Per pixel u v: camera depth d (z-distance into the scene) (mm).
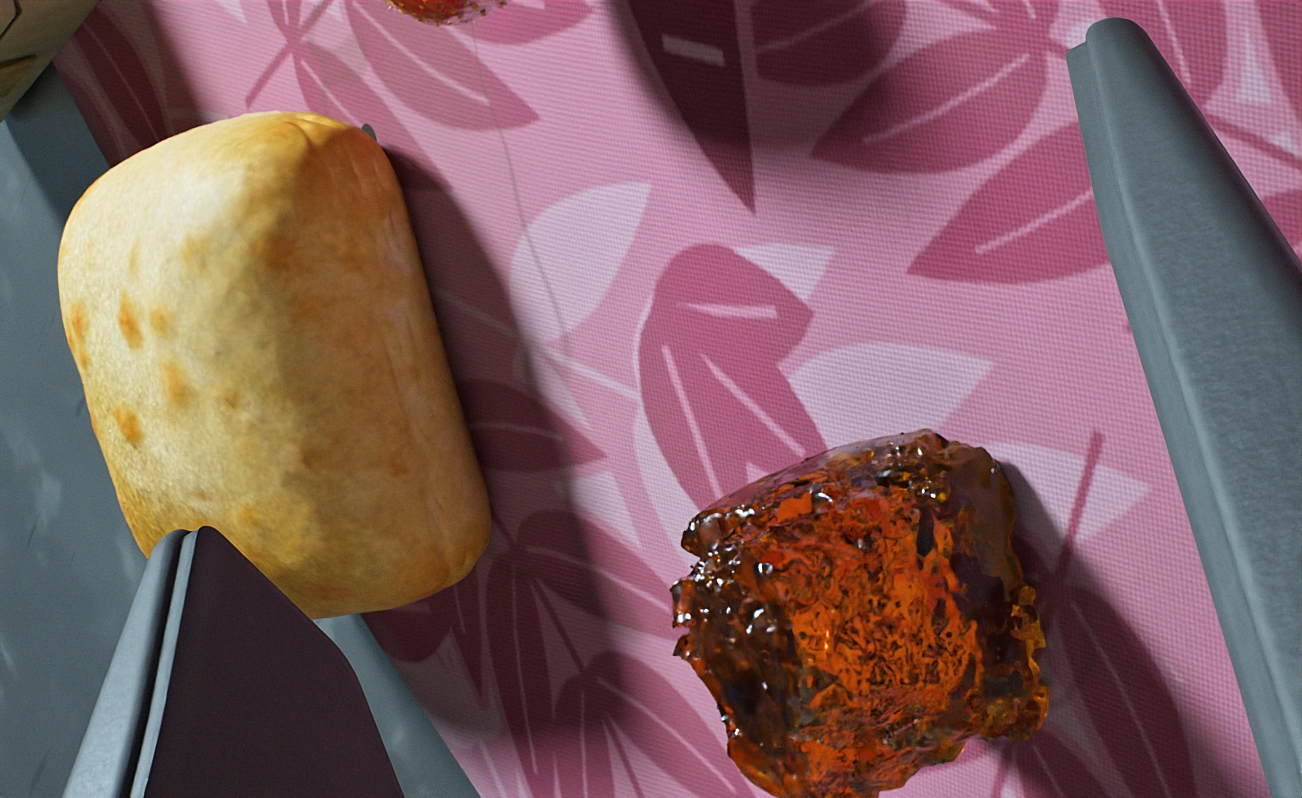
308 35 463
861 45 363
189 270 442
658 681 445
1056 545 366
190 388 447
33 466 603
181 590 132
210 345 443
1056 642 372
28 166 559
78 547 599
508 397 452
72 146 542
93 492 584
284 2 466
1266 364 97
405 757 518
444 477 451
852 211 375
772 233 389
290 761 133
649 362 420
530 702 476
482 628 480
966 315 365
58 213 556
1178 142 109
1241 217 104
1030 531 369
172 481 460
